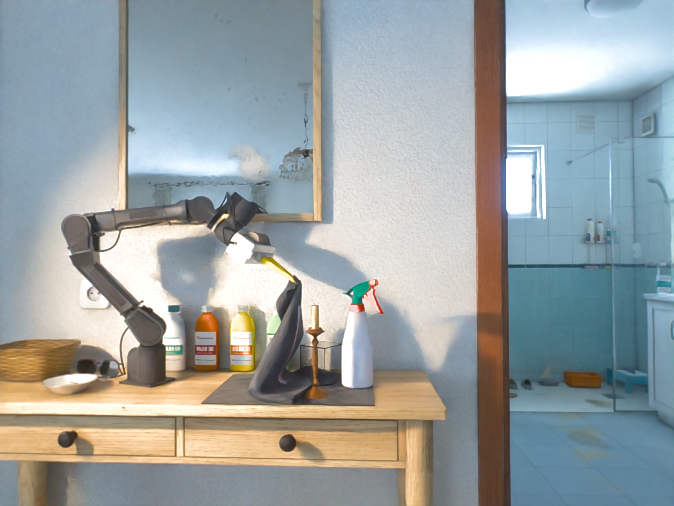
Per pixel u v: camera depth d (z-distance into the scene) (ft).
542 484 7.579
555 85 12.734
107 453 3.265
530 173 14.351
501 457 4.039
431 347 4.121
